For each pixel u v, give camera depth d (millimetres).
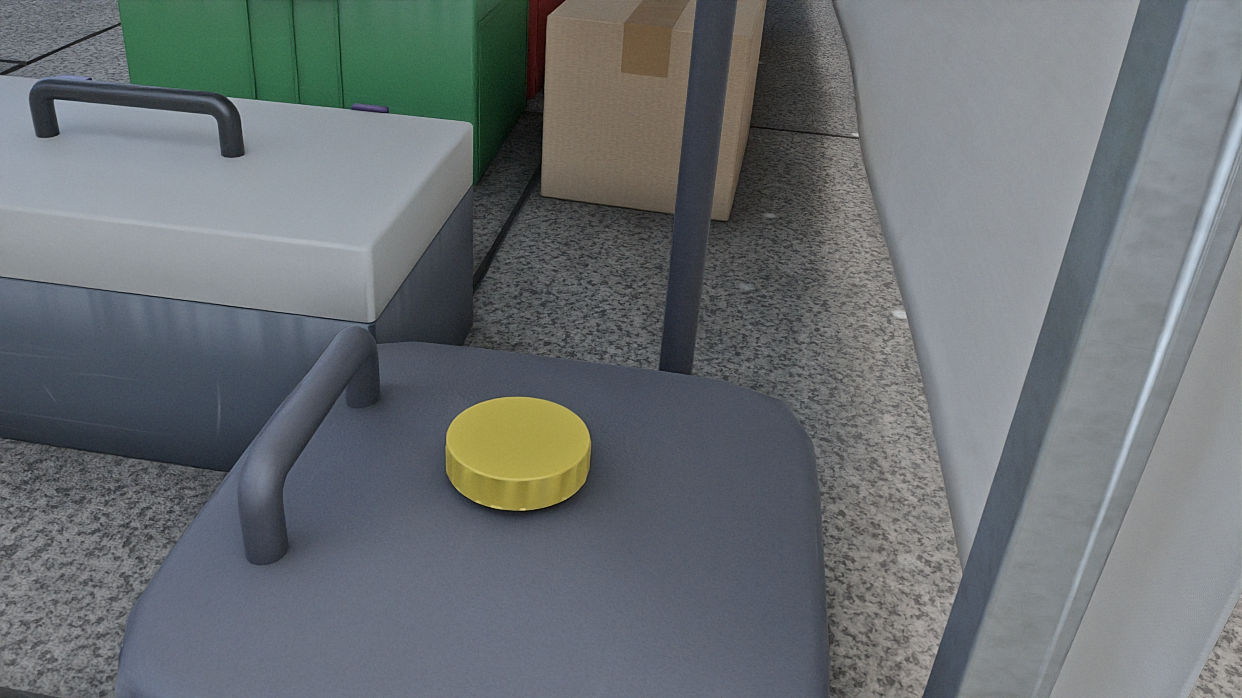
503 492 436
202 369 647
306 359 632
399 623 401
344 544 433
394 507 451
